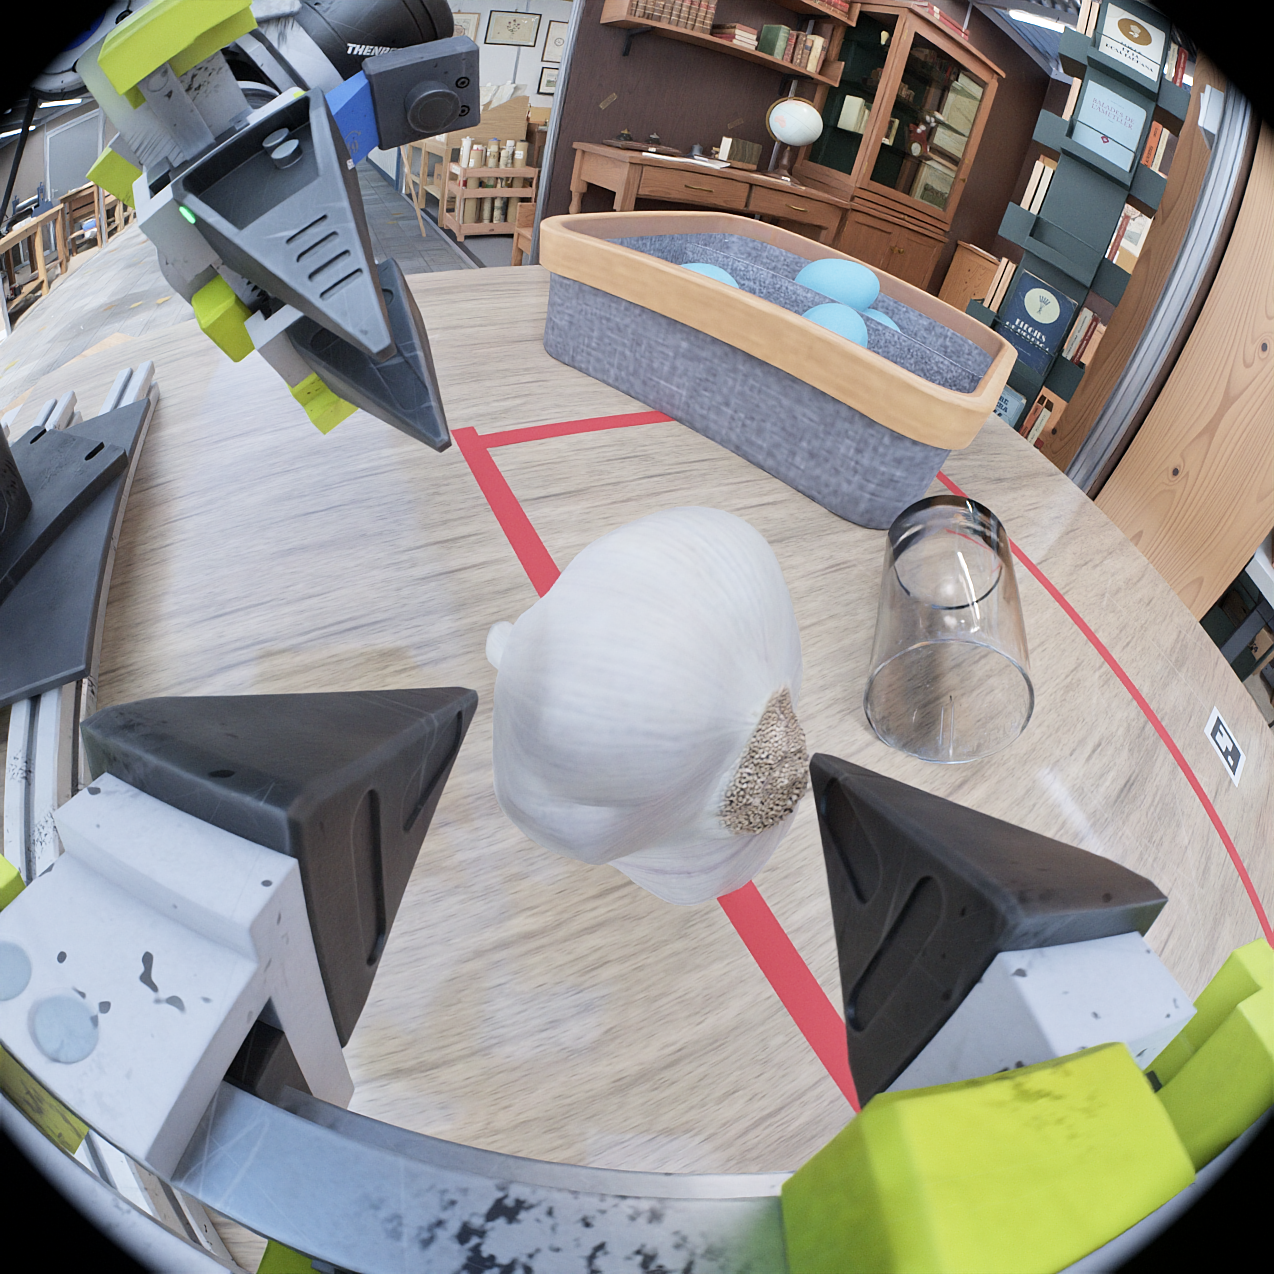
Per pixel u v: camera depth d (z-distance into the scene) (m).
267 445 0.282
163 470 0.256
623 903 0.169
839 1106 0.130
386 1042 0.126
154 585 0.207
